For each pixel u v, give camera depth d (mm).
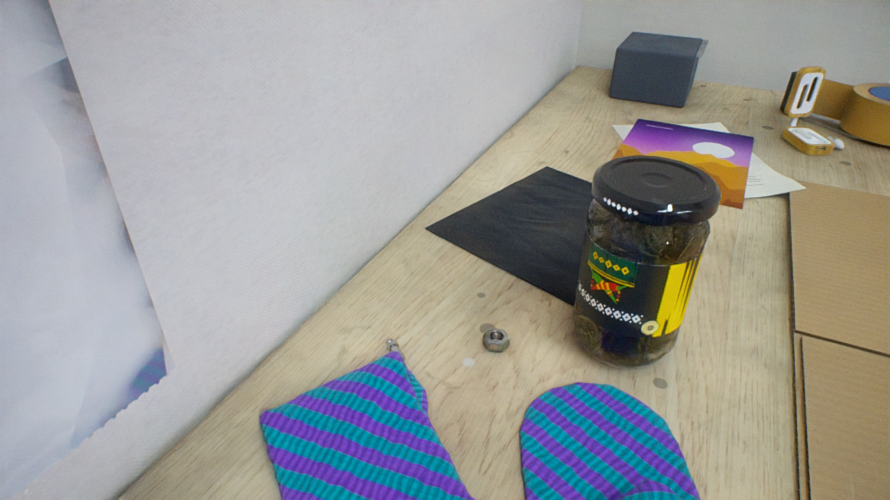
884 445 327
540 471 315
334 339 411
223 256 348
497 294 456
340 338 412
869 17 820
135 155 277
